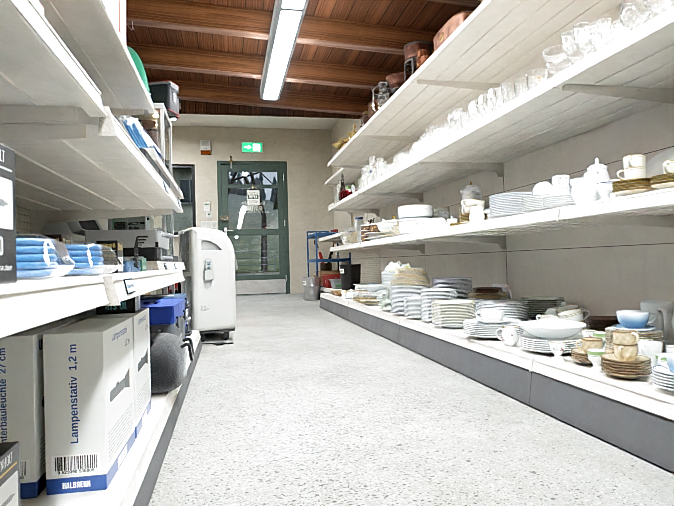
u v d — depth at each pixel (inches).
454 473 45.90
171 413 60.98
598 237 91.79
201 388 80.54
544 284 108.03
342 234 222.29
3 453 25.92
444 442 53.79
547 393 62.13
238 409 68.28
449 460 48.92
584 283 95.73
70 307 23.34
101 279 30.18
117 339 39.65
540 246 109.12
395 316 120.80
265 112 188.60
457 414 63.36
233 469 48.21
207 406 70.12
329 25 132.43
